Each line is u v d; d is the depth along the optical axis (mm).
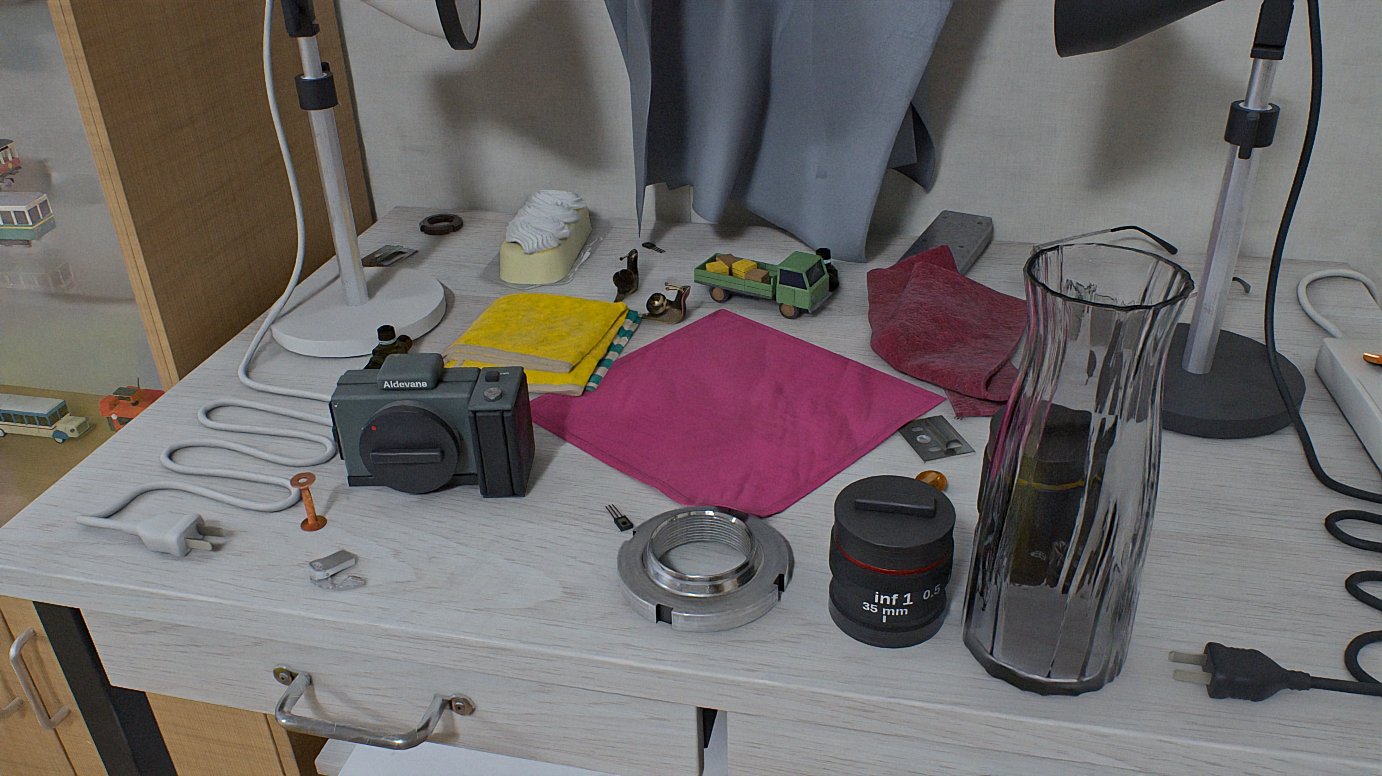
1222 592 577
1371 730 492
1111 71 915
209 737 1095
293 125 983
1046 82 931
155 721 752
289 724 602
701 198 943
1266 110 652
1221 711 505
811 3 878
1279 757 484
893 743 556
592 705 593
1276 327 834
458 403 655
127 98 776
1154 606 569
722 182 925
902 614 540
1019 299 848
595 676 557
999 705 514
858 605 546
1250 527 623
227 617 602
